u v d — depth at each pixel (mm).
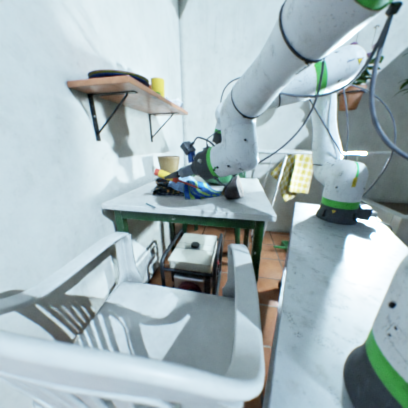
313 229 703
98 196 778
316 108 816
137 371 122
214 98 1714
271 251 1654
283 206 1915
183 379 127
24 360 121
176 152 1713
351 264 499
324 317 348
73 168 652
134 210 719
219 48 1578
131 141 991
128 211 763
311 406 231
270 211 643
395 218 1272
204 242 1178
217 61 1612
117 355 126
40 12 518
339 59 592
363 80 1310
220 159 515
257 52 1532
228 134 498
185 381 127
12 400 508
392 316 195
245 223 670
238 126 483
